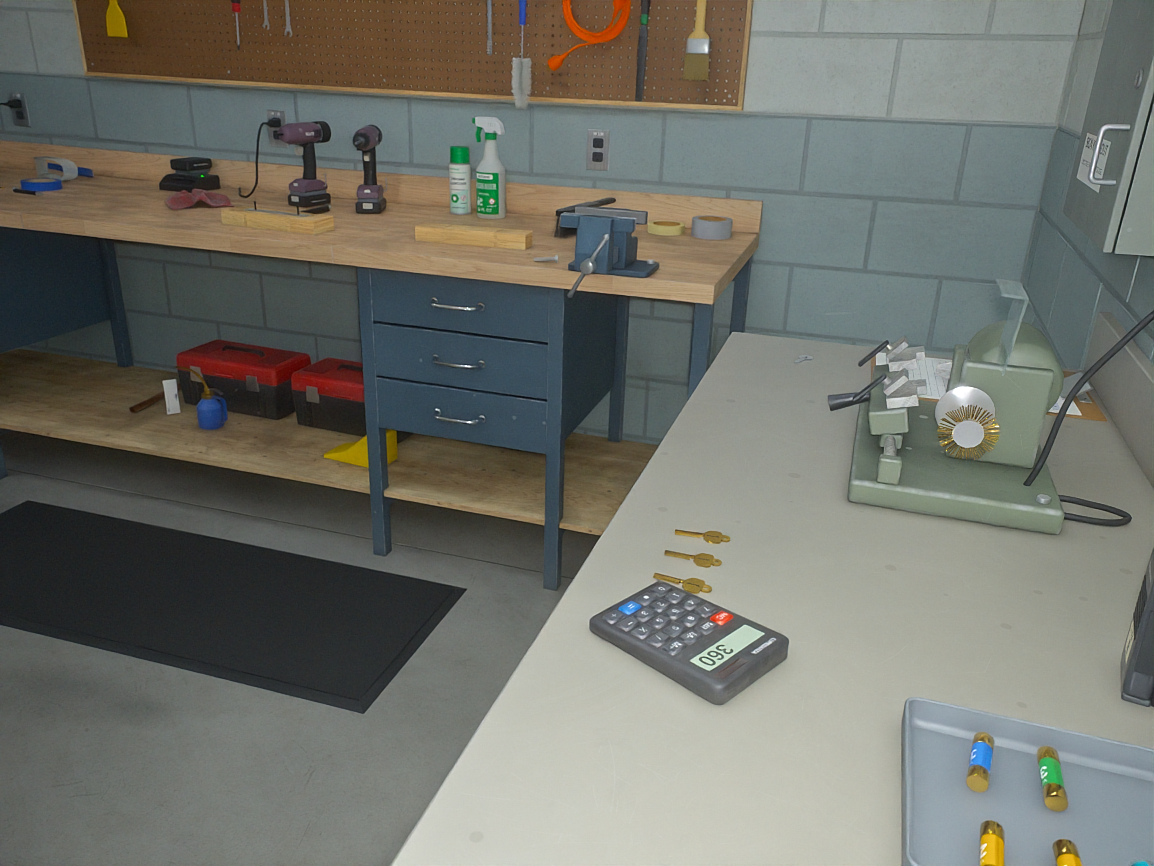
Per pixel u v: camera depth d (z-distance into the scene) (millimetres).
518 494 2637
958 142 2483
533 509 2553
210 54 3045
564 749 679
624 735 695
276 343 3394
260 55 2992
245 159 3169
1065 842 593
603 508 2572
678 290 2103
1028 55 2369
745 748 686
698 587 886
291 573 2586
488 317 2333
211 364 3108
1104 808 641
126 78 3205
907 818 596
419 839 599
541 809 625
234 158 3181
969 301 2610
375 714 2069
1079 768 676
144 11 3068
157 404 3203
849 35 2477
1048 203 2342
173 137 3226
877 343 2730
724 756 678
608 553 945
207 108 3146
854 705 736
